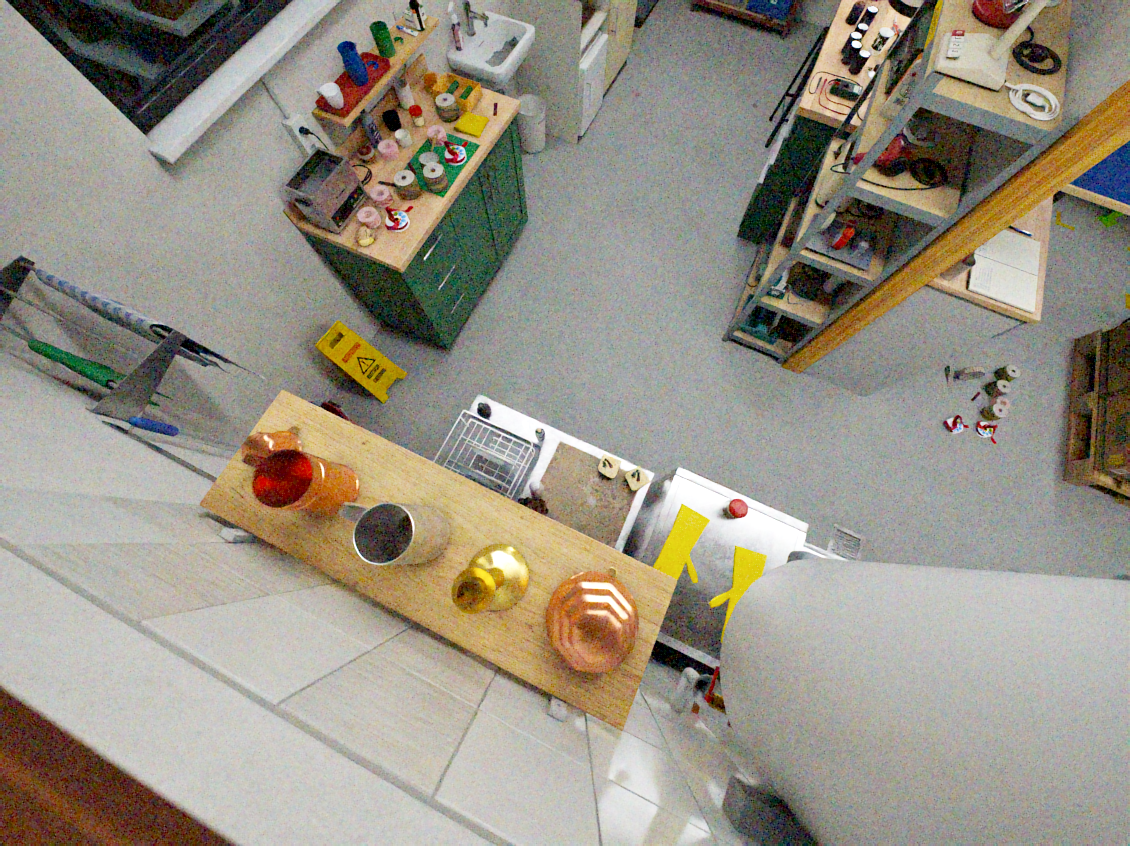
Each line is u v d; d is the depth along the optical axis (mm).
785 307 2125
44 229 1072
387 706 350
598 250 2784
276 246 1710
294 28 1366
